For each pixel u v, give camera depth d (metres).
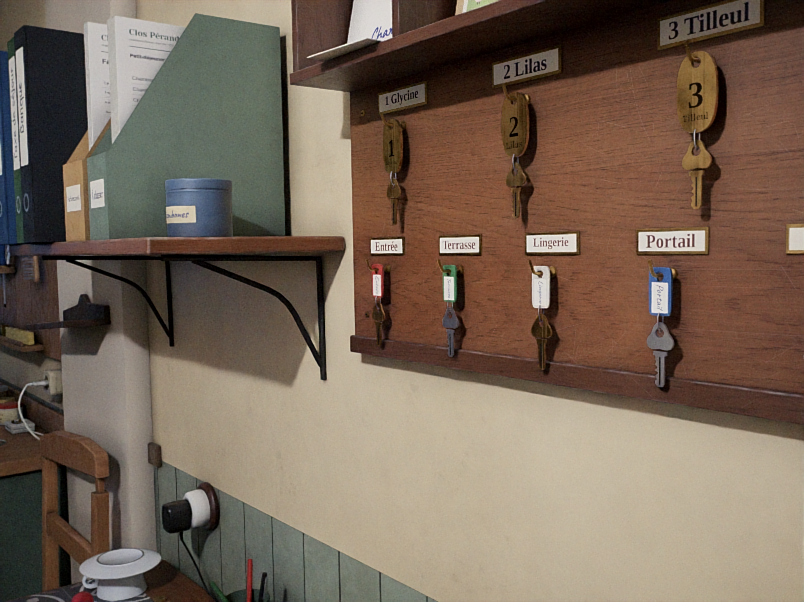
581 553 0.783
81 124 1.219
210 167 1.092
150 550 1.521
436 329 0.908
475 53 0.820
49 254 1.219
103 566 1.434
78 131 1.217
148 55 1.045
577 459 0.781
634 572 0.735
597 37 0.714
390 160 0.929
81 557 1.705
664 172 0.668
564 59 0.744
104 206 1.025
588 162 0.729
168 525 1.402
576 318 0.750
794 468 0.614
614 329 0.716
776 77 0.591
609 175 0.712
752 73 0.605
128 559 1.464
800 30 0.575
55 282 2.105
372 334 1.005
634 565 0.734
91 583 1.512
